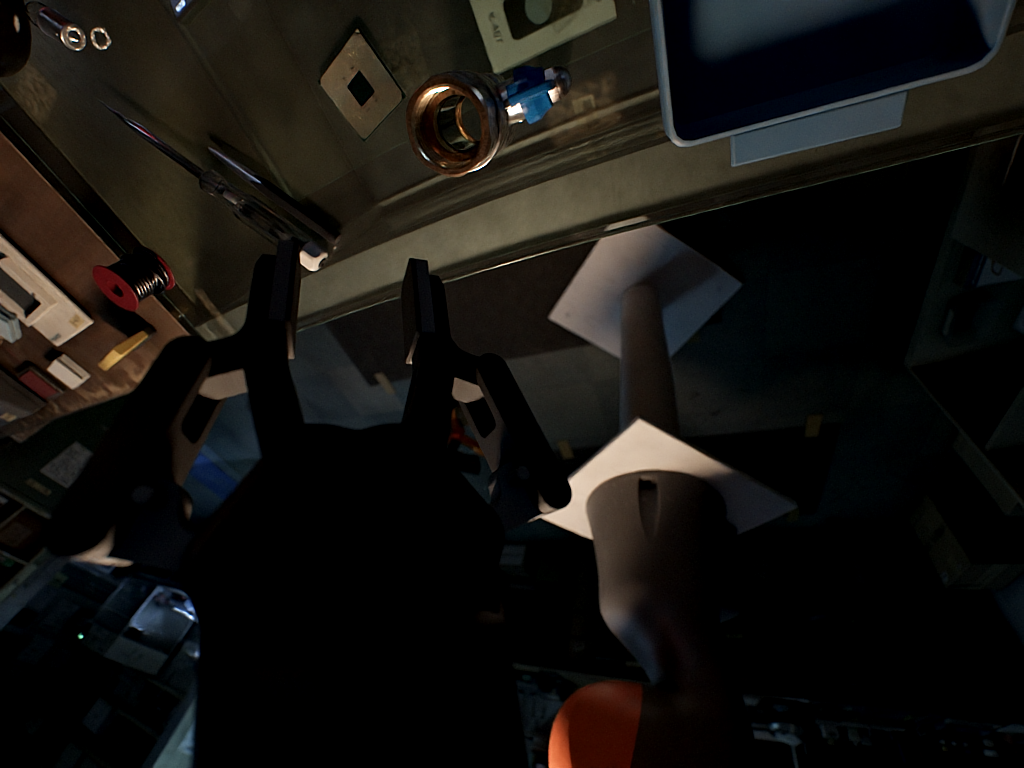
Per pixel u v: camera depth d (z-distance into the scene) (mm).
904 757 1317
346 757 57
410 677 65
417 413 111
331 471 100
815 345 1157
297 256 125
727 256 1047
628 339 976
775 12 144
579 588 2070
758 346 1211
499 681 79
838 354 1157
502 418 128
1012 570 1194
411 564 98
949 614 1622
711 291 1113
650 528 543
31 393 603
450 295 1353
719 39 155
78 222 318
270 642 75
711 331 1218
